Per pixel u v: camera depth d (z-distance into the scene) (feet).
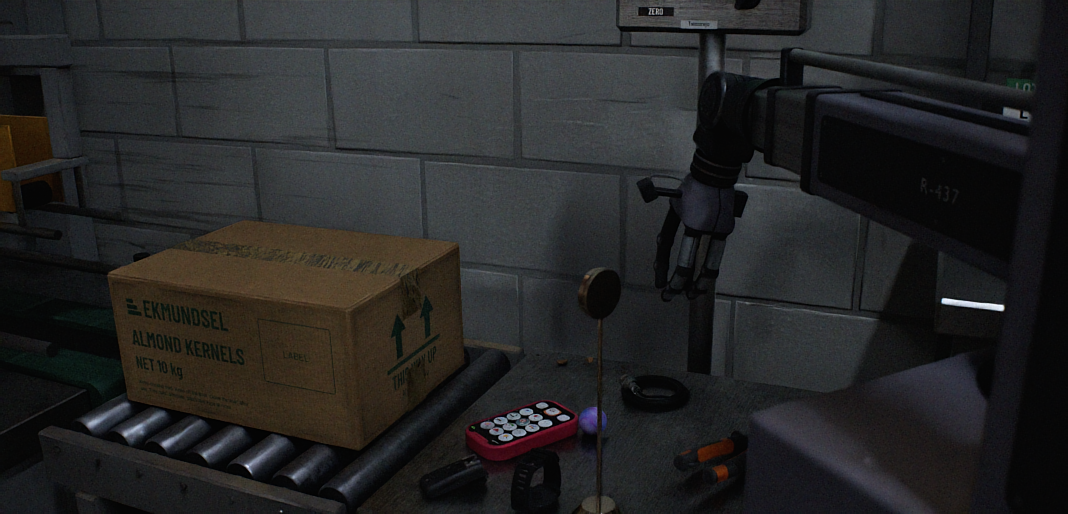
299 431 3.863
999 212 2.003
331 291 3.764
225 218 6.701
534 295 5.867
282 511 3.485
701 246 4.439
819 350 5.241
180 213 6.866
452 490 3.499
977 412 1.889
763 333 5.343
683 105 5.142
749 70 4.946
